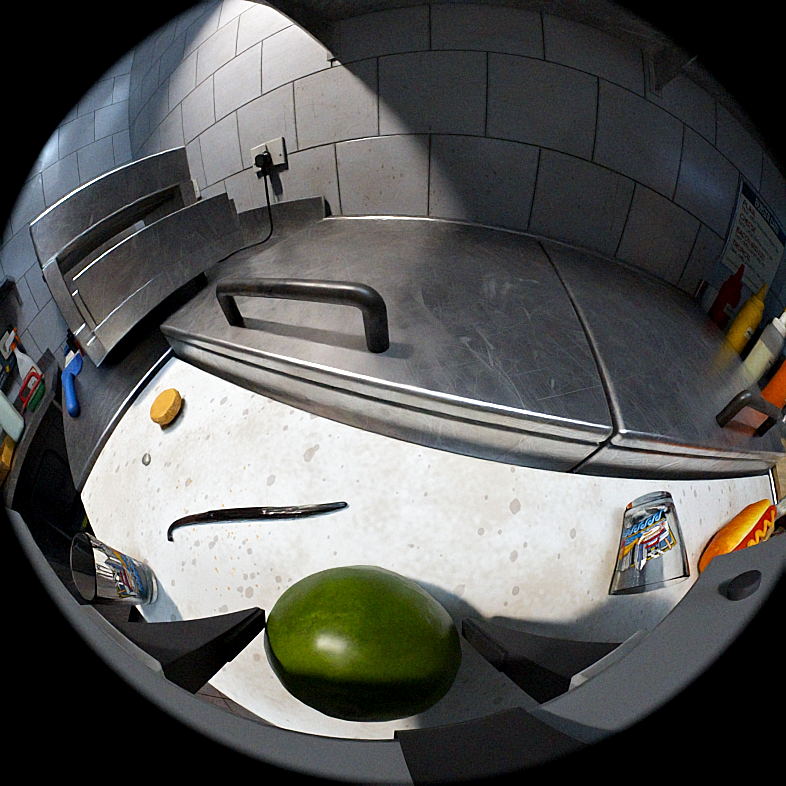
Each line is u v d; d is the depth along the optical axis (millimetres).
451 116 277
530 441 129
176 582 64
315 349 151
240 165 403
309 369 142
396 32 133
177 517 98
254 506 116
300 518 115
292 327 169
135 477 107
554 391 125
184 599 57
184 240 203
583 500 116
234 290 143
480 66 178
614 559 83
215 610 61
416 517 119
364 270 236
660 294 258
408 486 133
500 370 137
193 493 114
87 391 163
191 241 215
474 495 127
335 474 137
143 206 209
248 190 462
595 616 60
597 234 348
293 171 414
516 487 129
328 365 141
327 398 159
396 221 403
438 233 339
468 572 96
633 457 113
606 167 246
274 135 340
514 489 128
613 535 95
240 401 173
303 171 413
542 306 190
